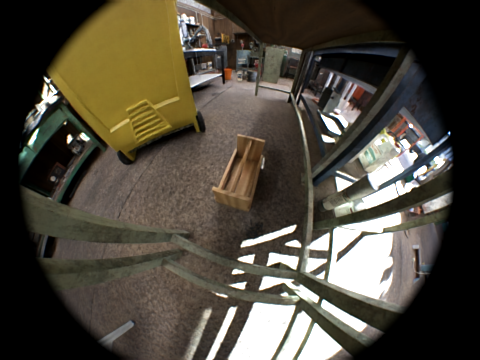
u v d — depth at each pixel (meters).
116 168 0.711
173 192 0.612
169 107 0.555
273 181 0.659
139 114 0.472
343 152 0.370
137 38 0.156
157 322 0.189
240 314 0.275
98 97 0.239
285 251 0.447
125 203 0.548
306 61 0.769
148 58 0.268
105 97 0.270
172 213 0.544
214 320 0.251
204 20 1.411
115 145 0.502
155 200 0.578
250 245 0.471
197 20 1.240
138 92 0.381
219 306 0.299
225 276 0.388
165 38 0.226
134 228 0.179
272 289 0.345
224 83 1.852
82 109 0.198
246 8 0.133
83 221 0.064
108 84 0.235
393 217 0.418
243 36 2.162
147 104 0.457
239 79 2.050
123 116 0.424
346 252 0.388
